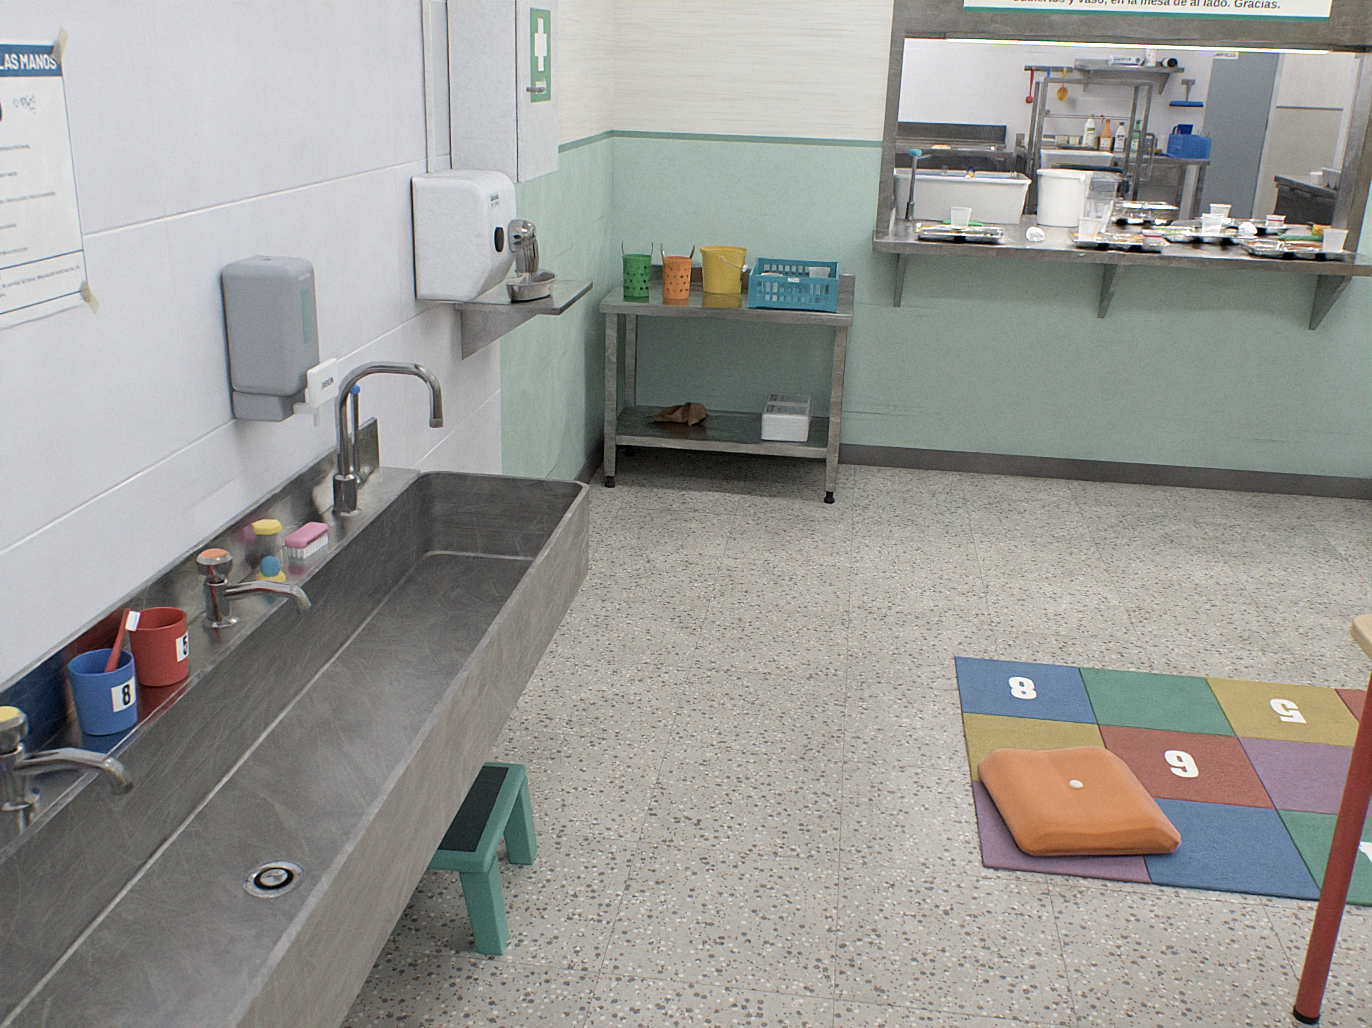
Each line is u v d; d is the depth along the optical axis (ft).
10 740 4.505
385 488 8.052
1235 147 38.500
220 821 5.553
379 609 7.681
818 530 14.329
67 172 4.983
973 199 16.622
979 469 16.492
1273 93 37.873
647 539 13.895
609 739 9.838
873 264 15.867
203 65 5.947
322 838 5.459
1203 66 32.382
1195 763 9.722
